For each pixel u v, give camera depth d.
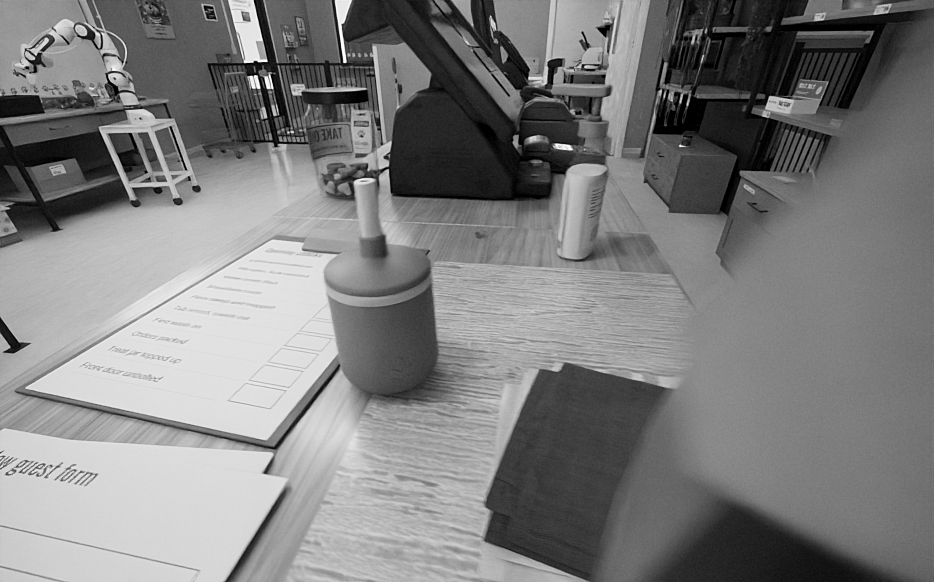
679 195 3.391
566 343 0.357
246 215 3.464
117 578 0.195
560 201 0.700
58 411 0.293
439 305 0.412
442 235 0.572
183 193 4.017
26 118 2.912
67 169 3.329
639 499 0.059
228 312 0.397
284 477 0.247
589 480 0.228
